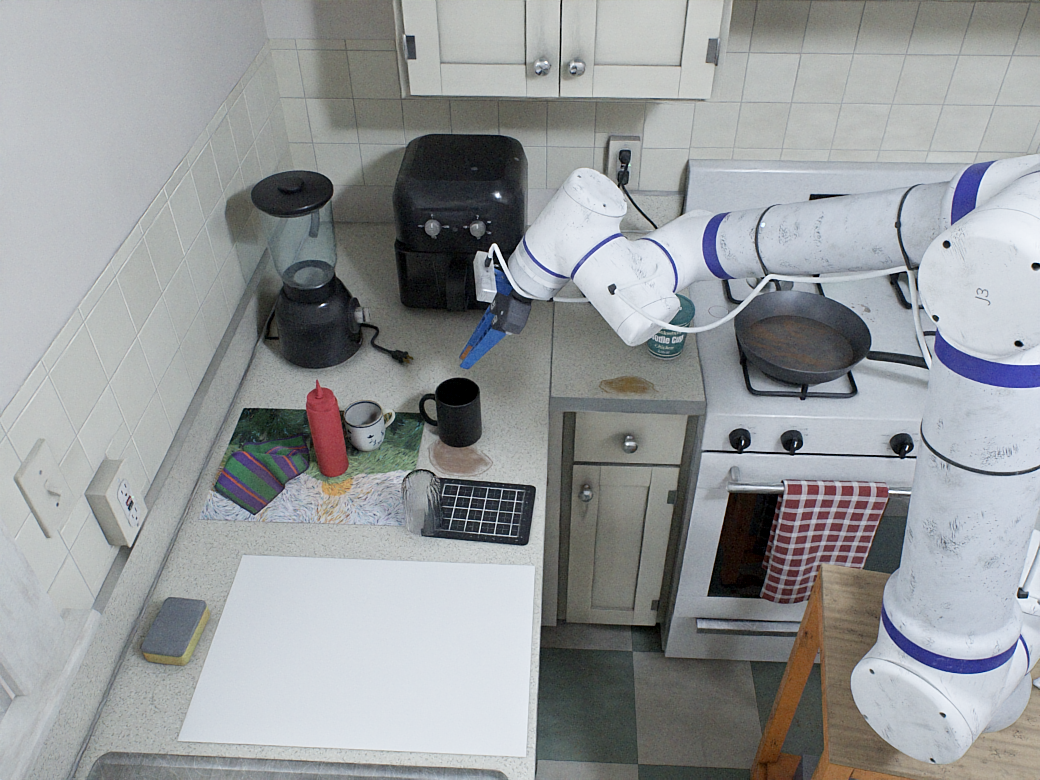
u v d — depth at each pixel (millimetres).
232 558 1459
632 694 2268
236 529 1505
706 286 2044
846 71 1934
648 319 1225
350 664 1309
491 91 1675
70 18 1180
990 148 2032
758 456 1785
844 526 1807
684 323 1757
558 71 1644
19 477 1078
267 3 1907
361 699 1267
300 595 1401
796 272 1212
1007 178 944
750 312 1852
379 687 1281
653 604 2224
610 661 2339
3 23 1041
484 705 1259
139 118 1378
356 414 1636
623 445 1829
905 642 1106
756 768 2012
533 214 2210
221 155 1700
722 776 2108
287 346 1790
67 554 1203
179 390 1542
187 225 1556
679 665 2328
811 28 1879
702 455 1792
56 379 1164
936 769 1300
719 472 1821
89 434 1249
